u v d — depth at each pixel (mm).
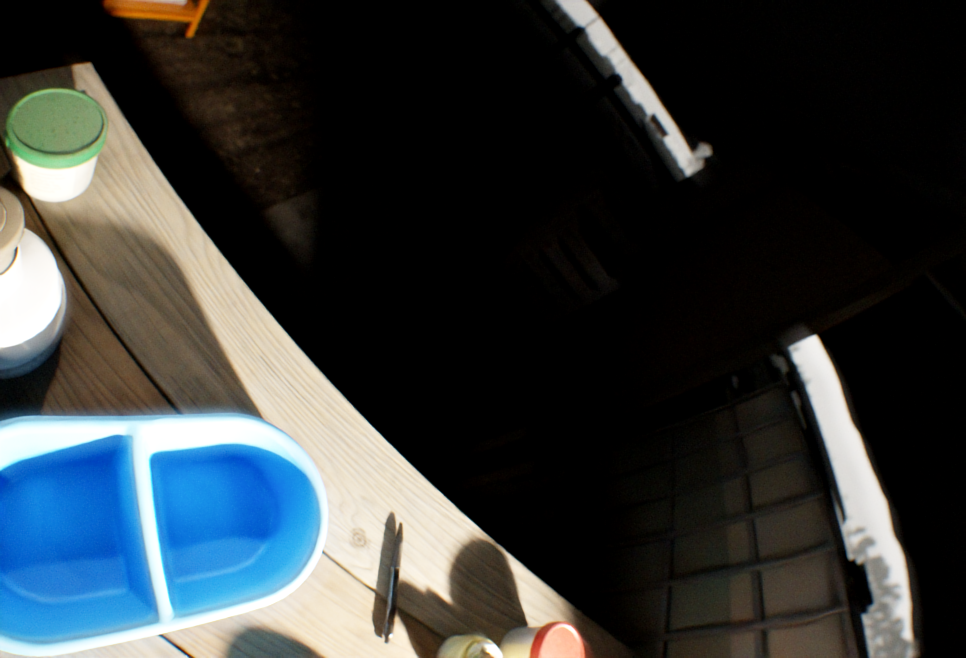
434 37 3492
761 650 548
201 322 381
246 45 1729
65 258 290
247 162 1471
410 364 1472
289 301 1368
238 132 1486
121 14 1067
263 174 1511
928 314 1454
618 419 2891
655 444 1287
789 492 802
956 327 1187
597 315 3016
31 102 236
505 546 1576
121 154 367
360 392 1427
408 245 1566
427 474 1292
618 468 1317
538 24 13575
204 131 1359
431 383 1506
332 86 2134
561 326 2863
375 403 1453
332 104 2060
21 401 219
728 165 2943
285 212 1517
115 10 1036
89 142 279
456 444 1341
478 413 1640
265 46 1837
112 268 324
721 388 1538
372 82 2490
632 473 1252
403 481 483
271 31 1930
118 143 367
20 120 226
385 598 392
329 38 2352
